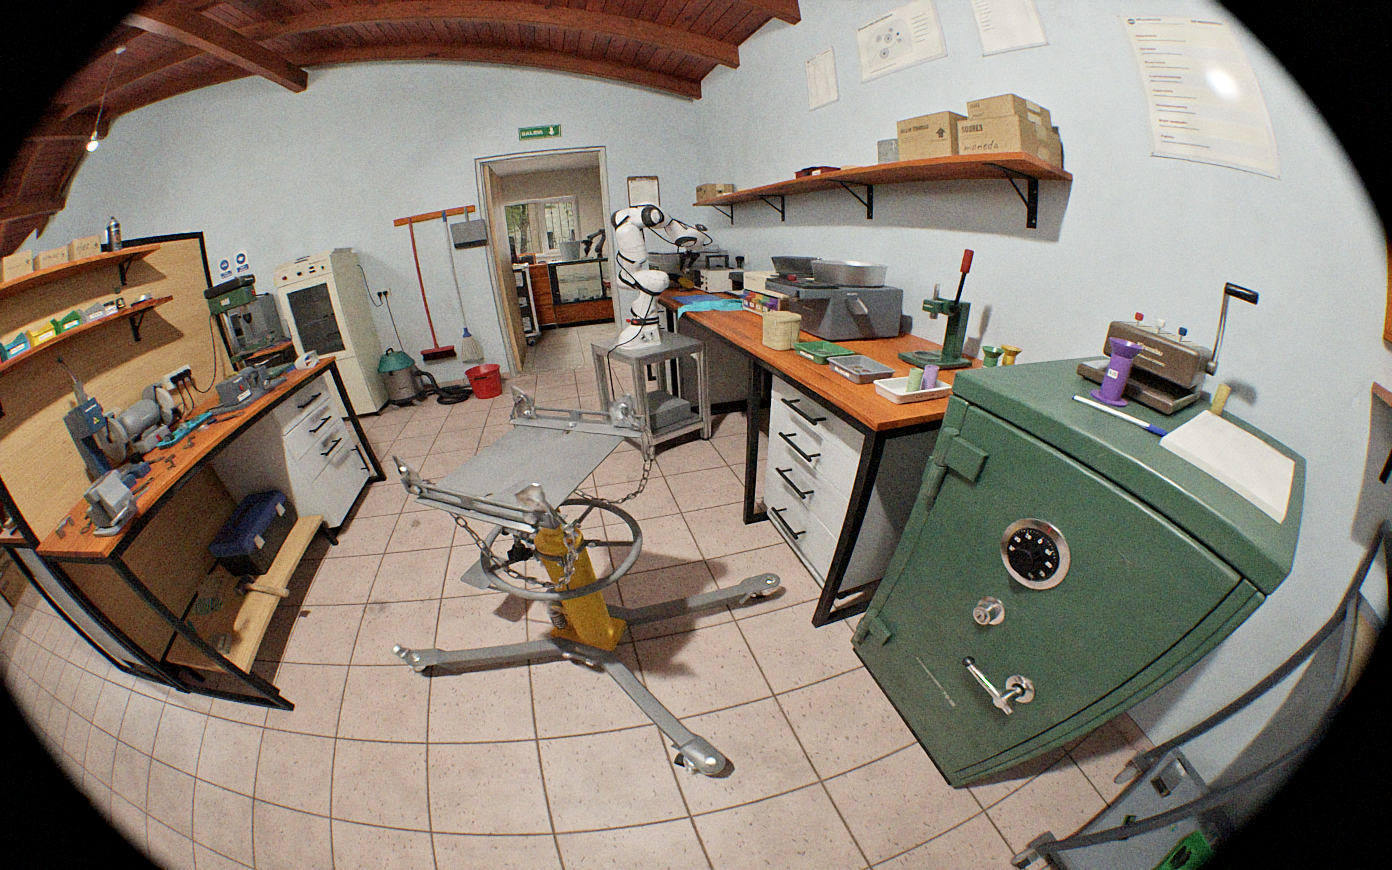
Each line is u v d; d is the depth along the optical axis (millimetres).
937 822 477
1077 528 385
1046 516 433
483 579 1028
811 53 1179
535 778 685
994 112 563
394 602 1209
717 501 1742
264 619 861
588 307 5022
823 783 655
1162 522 269
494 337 3161
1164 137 306
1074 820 316
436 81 1926
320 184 2095
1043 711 383
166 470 632
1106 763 432
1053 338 818
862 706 847
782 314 1191
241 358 1295
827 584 1013
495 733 799
